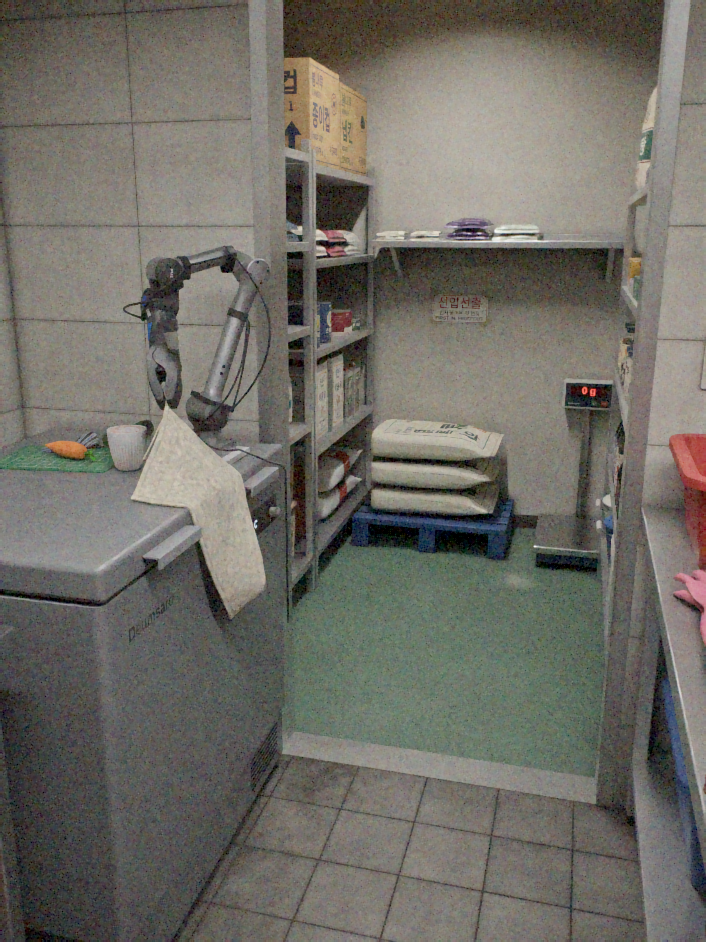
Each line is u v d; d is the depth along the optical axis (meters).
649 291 1.965
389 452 4.146
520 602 3.602
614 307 4.128
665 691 2.006
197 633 1.832
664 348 1.990
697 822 1.011
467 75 4.035
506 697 2.866
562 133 3.994
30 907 1.660
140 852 1.646
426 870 2.089
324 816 2.280
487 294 4.260
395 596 3.659
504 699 2.853
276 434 2.312
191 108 2.132
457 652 3.172
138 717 1.598
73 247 2.310
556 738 2.634
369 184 4.156
